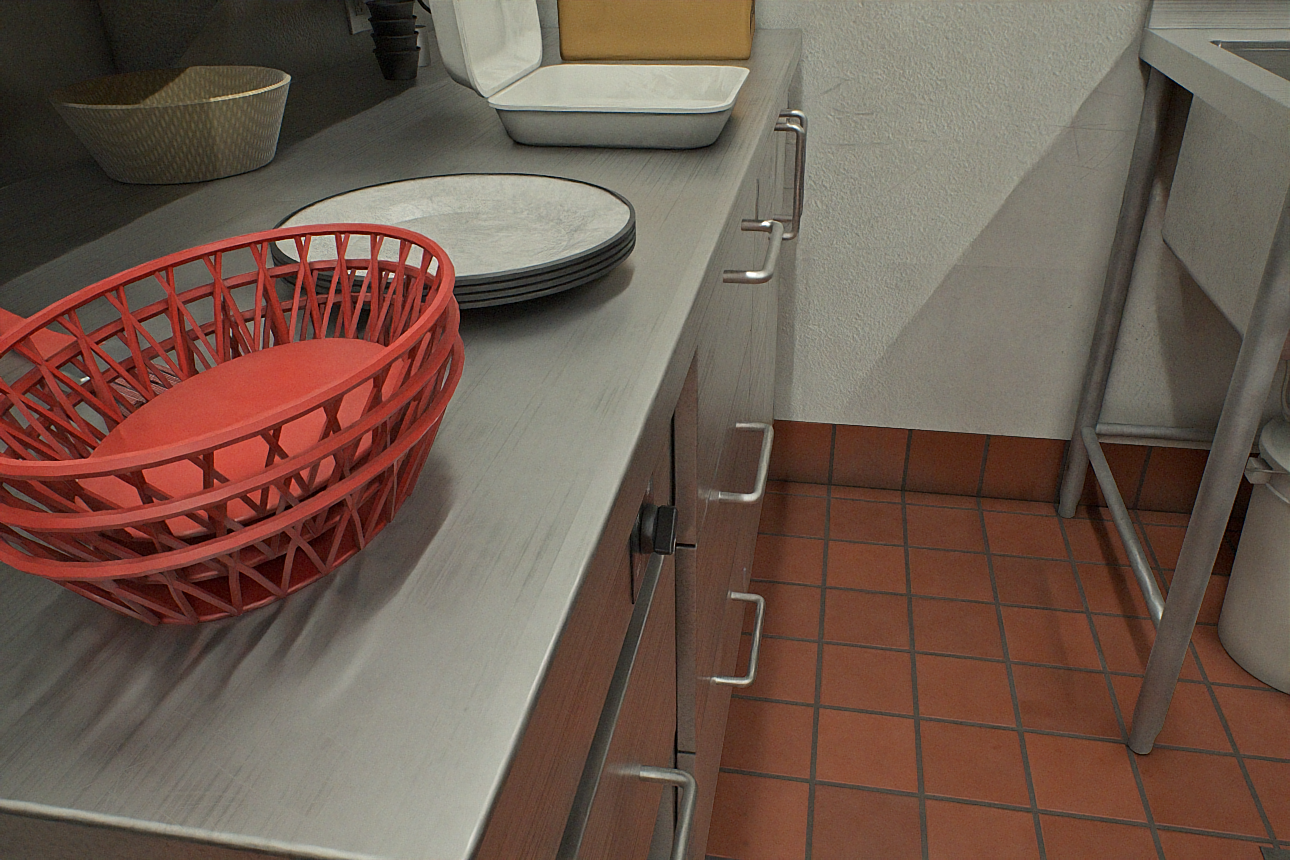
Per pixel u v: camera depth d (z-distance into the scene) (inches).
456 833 10.60
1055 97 65.98
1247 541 61.79
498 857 11.24
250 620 13.74
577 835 22.04
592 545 15.19
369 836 10.58
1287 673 60.86
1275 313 43.96
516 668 12.80
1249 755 57.32
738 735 59.42
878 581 72.07
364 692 12.47
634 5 53.97
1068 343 73.87
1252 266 48.64
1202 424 74.98
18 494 16.73
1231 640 64.14
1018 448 78.71
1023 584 71.44
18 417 19.19
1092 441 72.42
